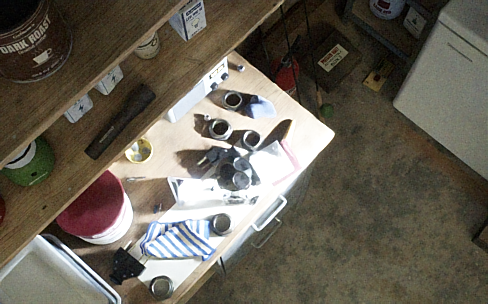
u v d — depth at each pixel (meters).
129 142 1.338
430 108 2.623
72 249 1.785
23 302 1.533
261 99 1.897
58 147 1.336
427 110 2.654
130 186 1.847
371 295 2.607
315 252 2.673
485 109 2.334
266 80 1.960
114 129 1.312
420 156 2.814
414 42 2.879
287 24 3.054
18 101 1.023
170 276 1.753
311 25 3.055
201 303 2.607
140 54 1.384
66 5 1.085
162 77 1.390
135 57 1.408
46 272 1.557
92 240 1.706
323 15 3.074
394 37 2.889
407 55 2.857
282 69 2.535
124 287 1.746
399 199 2.747
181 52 1.411
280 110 1.924
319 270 2.646
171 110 1.802
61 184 1.308
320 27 3.051
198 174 1.857
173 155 1.878
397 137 2.847
